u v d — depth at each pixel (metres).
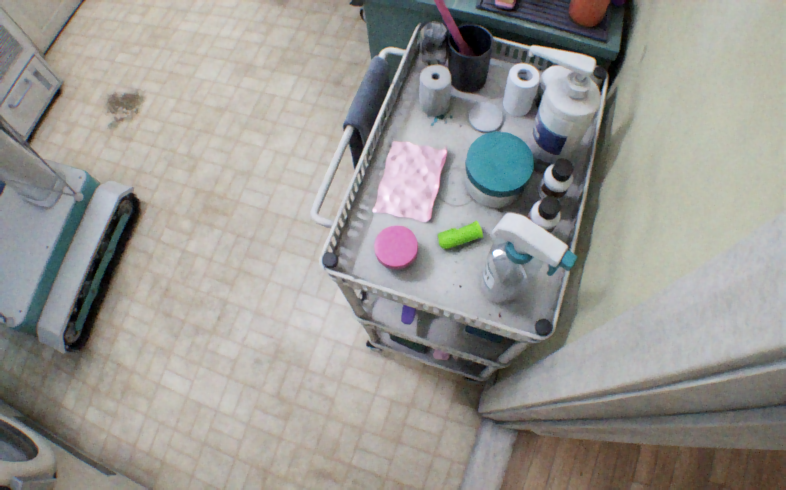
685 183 0.365
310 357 1.411
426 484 1.278
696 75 0.391
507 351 0.815
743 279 0.210
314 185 1.589
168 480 1.310
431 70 0.714
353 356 1.405
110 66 1.833
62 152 1.710
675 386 0.283
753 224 0.242
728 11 0.338
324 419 1.351
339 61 1.750
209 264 1.522
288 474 1.305
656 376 0.293
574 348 0.504
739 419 0.271
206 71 1.779
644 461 1.254
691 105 0.389
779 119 0.235
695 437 0.467
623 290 0.453
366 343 1.379
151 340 1.451
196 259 1.530
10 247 1.344
